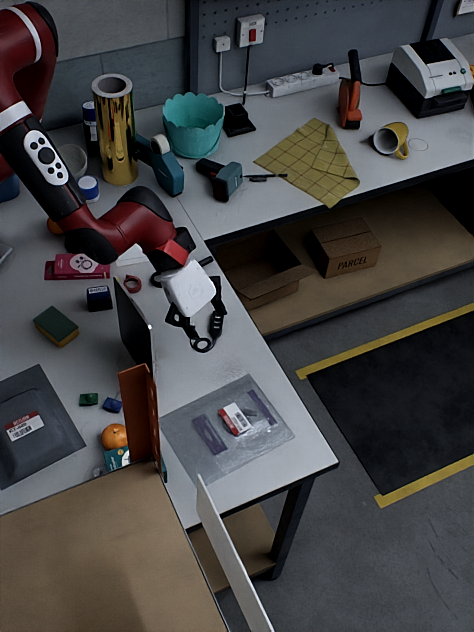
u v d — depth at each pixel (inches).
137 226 53.32
